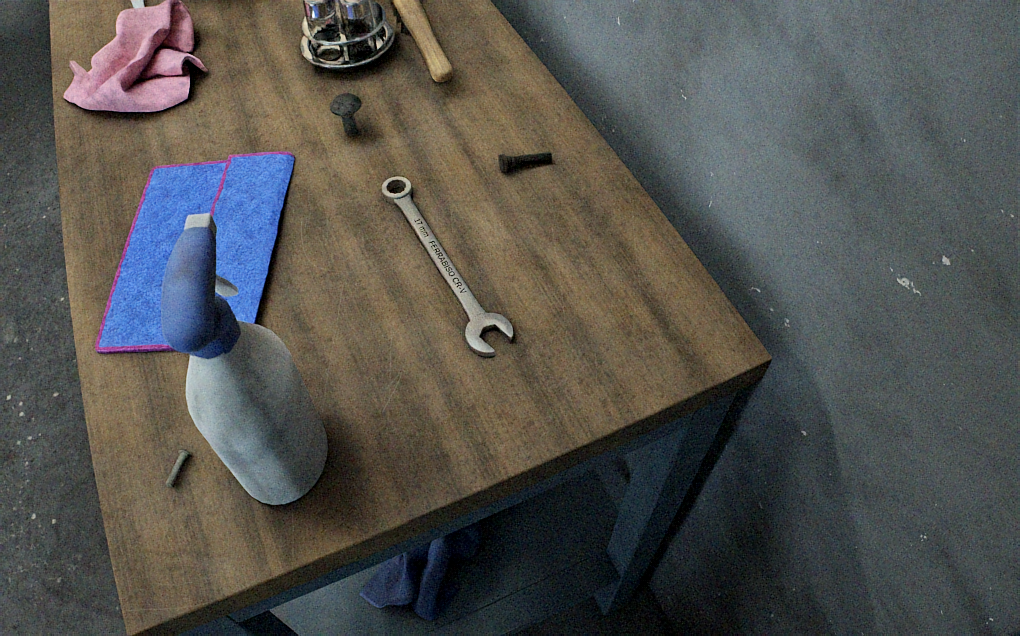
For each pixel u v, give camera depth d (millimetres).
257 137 758
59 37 875
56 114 787
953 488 517
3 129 2023
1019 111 361
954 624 562
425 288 652
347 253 673
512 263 668
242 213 687
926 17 393
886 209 487
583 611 1318
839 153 509
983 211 410
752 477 819
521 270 664
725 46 581
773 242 627
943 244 450
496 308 642
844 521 673
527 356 616
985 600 518
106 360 608
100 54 771
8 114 2062
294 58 832
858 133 484
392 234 685
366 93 796
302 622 1058
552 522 1150
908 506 575
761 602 911
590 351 620
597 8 747
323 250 674
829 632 769
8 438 1473
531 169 733
